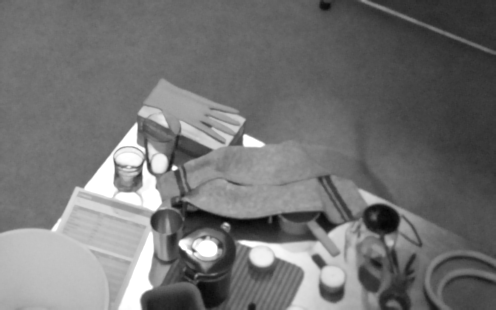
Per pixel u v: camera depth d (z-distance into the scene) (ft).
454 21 16.832
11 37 16.630
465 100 16.061
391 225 10.733
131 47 16.542
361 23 16.803
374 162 15.496
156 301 10.351
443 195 15.219
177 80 16.225
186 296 10.371
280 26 16.765
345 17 16.863
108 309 9.775
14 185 15.271
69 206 11.323
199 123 11.578
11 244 10.201
